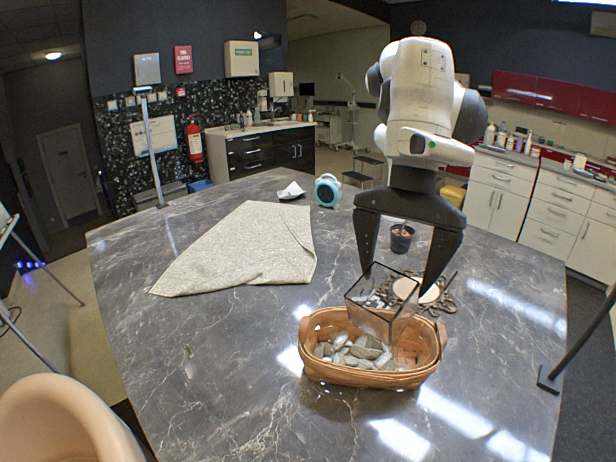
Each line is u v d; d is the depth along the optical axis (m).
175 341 0.570
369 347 0.535
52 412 0.390
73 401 0.357
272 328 0.619
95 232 1.070
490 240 0.940
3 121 2.496
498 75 2.929
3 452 0.315
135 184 2.381
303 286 0.755
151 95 2.146
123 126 2.089
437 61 0.265
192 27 2.121
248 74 2.636
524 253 0.846
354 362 0.499
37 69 3.024
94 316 1.502
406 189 0.321
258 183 1.551
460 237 0.304
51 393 0.364
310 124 3.019
